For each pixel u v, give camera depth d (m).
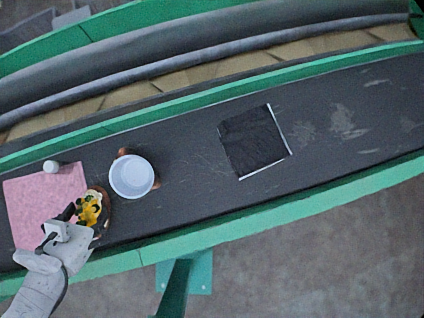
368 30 0.931
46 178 0.613
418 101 0.614
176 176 0.612
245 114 0.614
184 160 0.614
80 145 0.626
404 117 0.612
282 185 0.607
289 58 0.881
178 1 0.583
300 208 0.535
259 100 0.620
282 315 1.412
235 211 0.606
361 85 0.619
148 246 0.532
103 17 0.554
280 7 0.692
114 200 0.611
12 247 0.608
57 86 0.687
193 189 0.610
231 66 0.937
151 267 1.434
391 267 1.423
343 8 0.730
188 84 0.832
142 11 0.580
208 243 0.532
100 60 0.674
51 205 0.609
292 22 0.732
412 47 0.576
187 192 0.610
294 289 1.421
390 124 0.612
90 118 0.692
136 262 0.530
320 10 0.721
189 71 0.857
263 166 0.594
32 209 0.609
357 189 0.537
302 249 1.435
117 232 0.607
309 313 1.411
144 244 0.556
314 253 1.433
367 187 0.537
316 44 0.878
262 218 0.534
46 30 1.180
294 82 0.621
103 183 0.614
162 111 0.564
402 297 1.409
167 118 0.626
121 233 0.607
